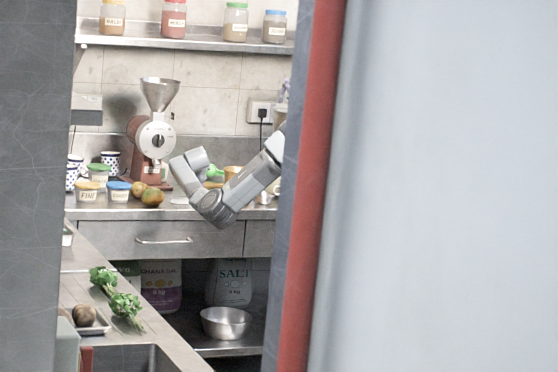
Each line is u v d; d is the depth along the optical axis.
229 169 4.797
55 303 1.646
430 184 0.539
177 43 4.838
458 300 0.518
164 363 3.075
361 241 0.597
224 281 5.183
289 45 5.077
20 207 1.598
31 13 1.547
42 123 1.584
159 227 4.566
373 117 0.587
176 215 4.564
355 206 0.603
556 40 0.458
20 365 1.646
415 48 0.551
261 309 5.294
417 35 0.550
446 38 0.528
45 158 1.596
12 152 1.577
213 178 5.162
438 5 0.534
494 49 0.495
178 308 5.145
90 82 5.037
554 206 0.459
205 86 5.235
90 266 3.737
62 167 1.607
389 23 0.573
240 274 5.213
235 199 4.009
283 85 4.664
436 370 0.534
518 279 0.479
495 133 0.494
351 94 0.607
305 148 0.604
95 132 5.093
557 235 0.457
